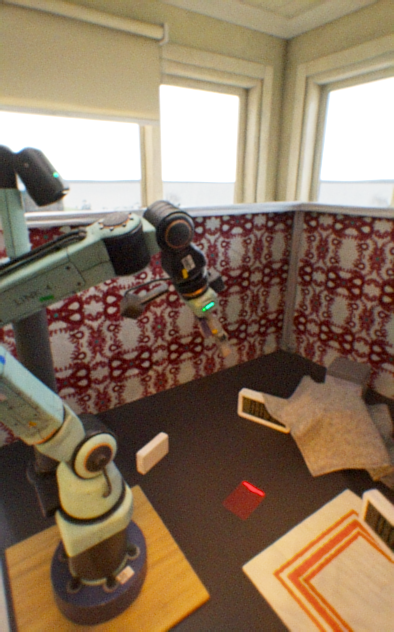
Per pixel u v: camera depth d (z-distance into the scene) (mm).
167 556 685
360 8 1559
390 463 806
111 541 585
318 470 892
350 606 614
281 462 927
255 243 1298
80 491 532
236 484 859
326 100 1853
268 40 1824
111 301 1046
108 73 1418
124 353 1120
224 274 1257
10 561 676
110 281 1026
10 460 931
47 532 731
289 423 936
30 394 443
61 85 1340
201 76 1698
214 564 680
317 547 710
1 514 781
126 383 1156
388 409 1141
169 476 883
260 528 750
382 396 1210
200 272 436
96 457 527
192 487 851
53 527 741
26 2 1192
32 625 581
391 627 586
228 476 883
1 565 679
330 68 1700
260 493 831
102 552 580
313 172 1985
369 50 1542
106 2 1379
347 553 700
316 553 699
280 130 2027
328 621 593
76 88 1371
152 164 1669
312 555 695
